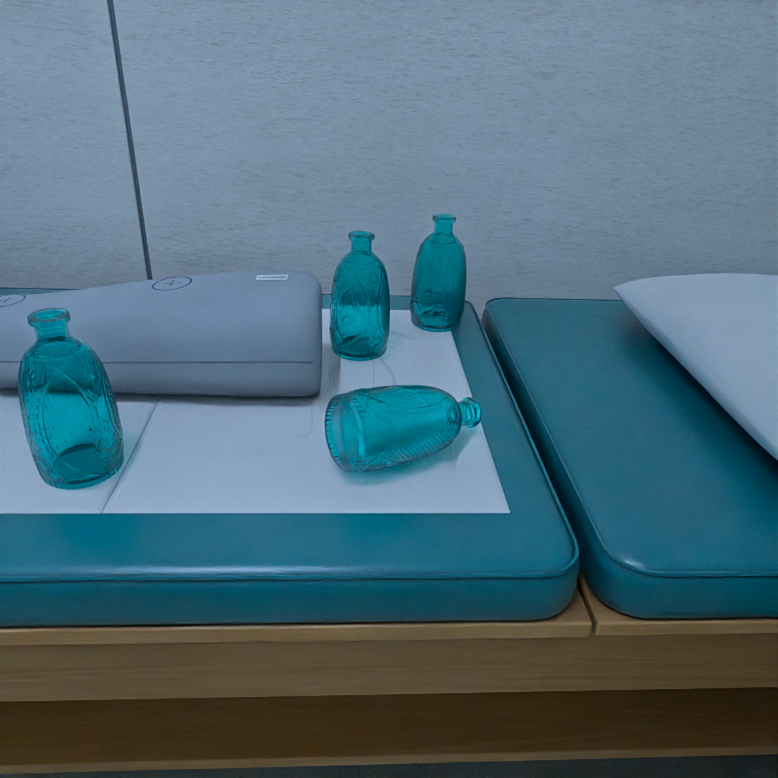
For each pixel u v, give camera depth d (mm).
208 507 607
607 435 746
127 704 932
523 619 577
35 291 1058
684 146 1094
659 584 564
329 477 655
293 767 1097
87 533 571
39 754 864
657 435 750
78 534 569
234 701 943
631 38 1011
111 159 1059
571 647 634
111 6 961
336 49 998
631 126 1075
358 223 1130
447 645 624
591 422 769
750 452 727
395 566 554
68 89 1007
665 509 633
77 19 962
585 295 1218
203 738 893
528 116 1059
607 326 1027
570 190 1121
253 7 966
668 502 642
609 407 802
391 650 623
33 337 718
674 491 658
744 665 661
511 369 912
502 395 819
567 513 669
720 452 724
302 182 1092
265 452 689
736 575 565
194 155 1063
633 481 670
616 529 604
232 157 1067
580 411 791
